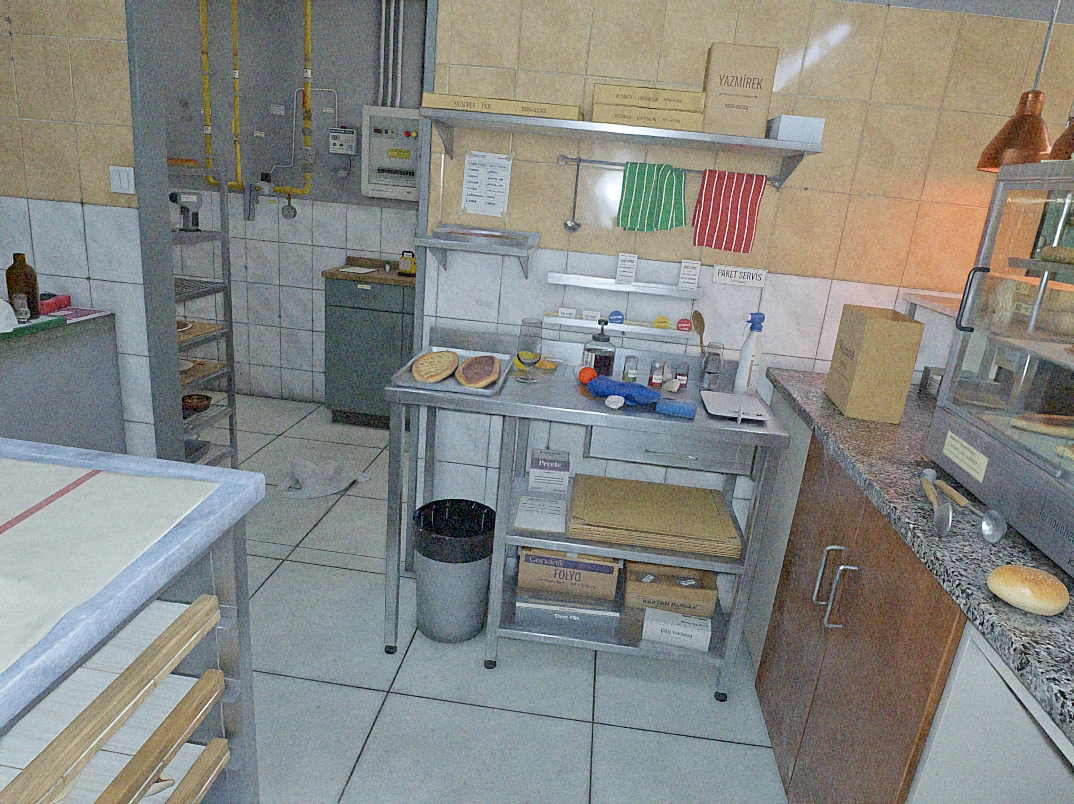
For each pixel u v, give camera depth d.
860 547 1.372
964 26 1.905
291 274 4.132
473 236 1.912
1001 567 0.946
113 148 2.242
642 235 2.159
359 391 3.899
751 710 2.036
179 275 4.203
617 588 2.340
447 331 2.284
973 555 1.062
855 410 1.740
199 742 1.222
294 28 3.728
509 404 1.837
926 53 1.934
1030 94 1.750
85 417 2.325
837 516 1.514
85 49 2.159
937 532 1.131
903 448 1.545
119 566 0.834
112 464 1.107
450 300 2.280
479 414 2.386
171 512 0.974
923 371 2.113
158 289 2.405
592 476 2.336
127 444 2.560
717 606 2.290
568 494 2.277
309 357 4.274
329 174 3.939
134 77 2.162
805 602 1.649
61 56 2.172
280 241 4.080
